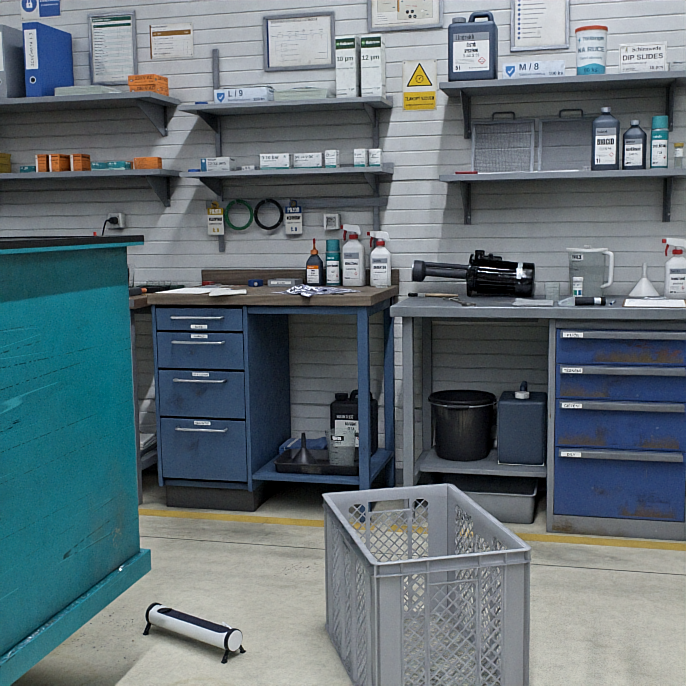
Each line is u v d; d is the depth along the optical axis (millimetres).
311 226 4232
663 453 3443
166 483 3956
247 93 4007
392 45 4041
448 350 4153
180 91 4296
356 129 4125
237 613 2893
